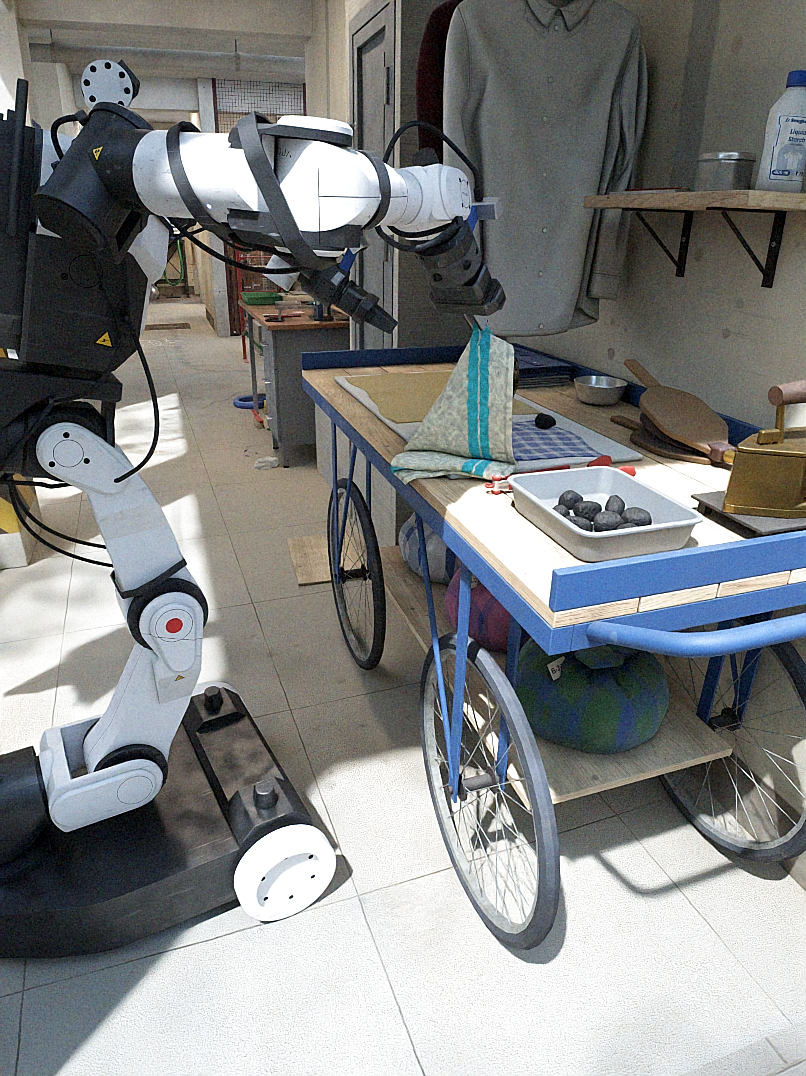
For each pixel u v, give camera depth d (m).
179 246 11.862
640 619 0.848
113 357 0.986
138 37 5.513
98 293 0.948
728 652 0.664
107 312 0.967
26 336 0.936
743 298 1.395
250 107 7.455
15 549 2.696
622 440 1.440
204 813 1.388
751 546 0.859
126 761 1.287
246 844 1.314
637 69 1.512
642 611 0.844
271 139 0.683
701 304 1.508
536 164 1.558
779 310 1.315
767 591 0.903
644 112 1.555
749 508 0.996
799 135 1.134
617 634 0.767
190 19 4.146
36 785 1.233
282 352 3.599
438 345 2.328
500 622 1.592
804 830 1.257
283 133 0.665
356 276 2.641
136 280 0.976
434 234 0.943
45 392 1.005
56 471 1.033
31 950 1.210
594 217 1.636
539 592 0.843
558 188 1.601
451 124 1.451
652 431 1.363
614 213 1.636
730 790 1.600
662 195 1.300
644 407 1.366
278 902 1.344
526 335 1.695
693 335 1.544
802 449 0.964
